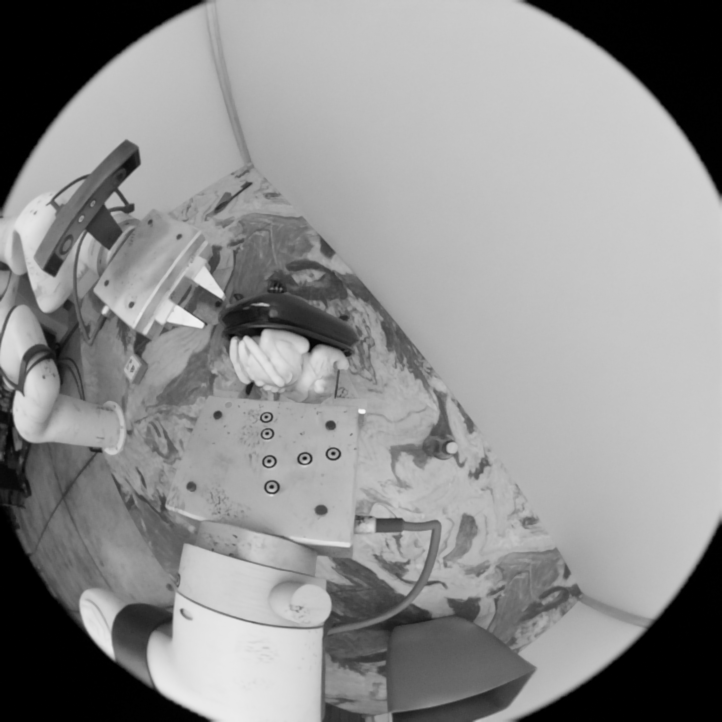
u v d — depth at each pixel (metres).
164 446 0.424
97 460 1.050
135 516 0.371
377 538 0.400
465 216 0.205
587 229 0.113
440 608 0.354
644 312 0.100
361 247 0.426
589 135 0.065
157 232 0.178
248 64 0.226
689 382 0.073
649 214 0.063
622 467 0.164
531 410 0.283
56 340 1.200
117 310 0.160
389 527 0.124
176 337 0.485
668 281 0.072
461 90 0.108
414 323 0.438
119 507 0.986
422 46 0.087
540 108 0.078
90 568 0.721
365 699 0.237
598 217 0.100
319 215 0.485
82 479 0.985
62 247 0.089
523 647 0.284
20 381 0.125
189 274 0.192
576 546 0.301
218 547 0.085
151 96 0.217
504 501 0.419
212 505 0.108
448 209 0.216
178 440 0.430
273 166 0.506
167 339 0.483
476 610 0.347
